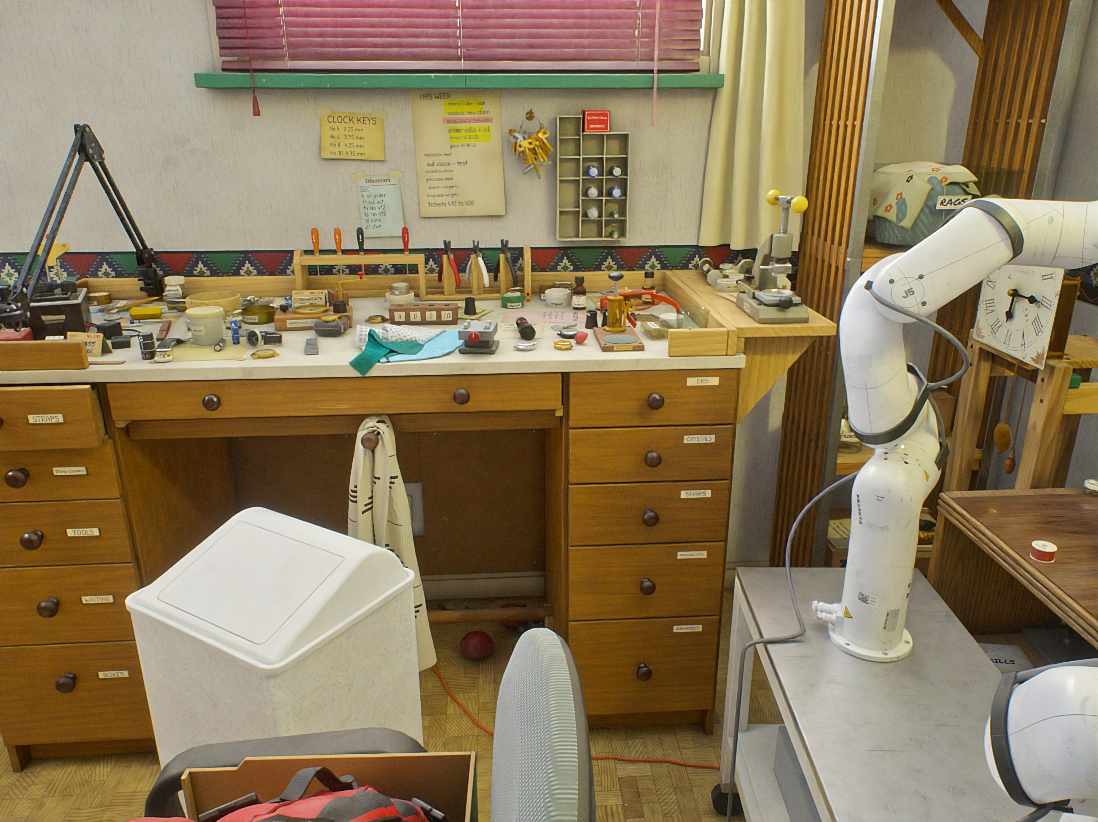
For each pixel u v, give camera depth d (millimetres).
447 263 2062
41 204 2045
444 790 845
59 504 1625
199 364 1562
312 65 1935
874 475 1216
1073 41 1670
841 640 1324
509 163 2084
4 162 2008
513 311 1971
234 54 1918
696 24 1963
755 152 2037
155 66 1959
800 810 1372
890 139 2128
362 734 912
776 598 1457
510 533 2418
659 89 2049
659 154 2101
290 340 1726
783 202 1590
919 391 1241
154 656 1351
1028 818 698
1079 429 2126
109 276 2113
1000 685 739
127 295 2103
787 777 1448
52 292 1769
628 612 1796
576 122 2058
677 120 2077
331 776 661
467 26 1930
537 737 564
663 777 1823
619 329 1735
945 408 2045
